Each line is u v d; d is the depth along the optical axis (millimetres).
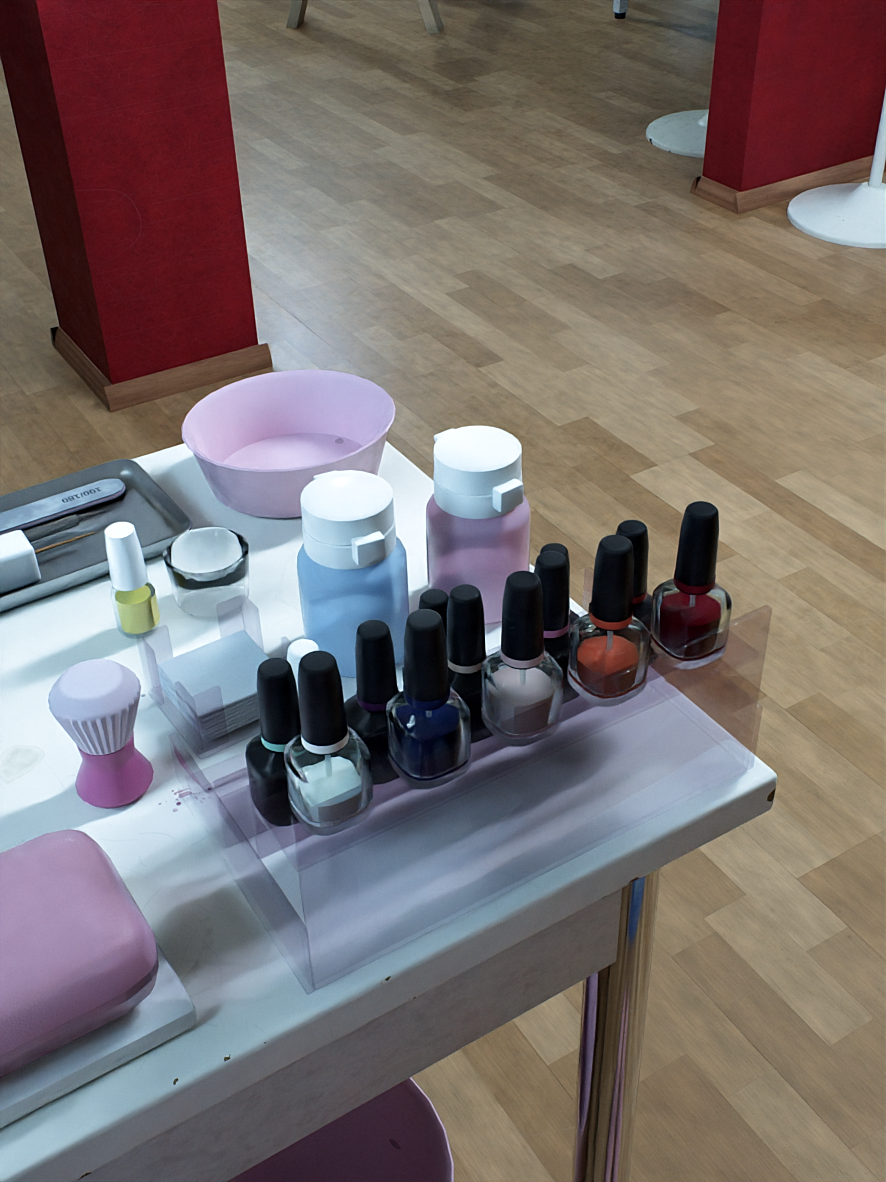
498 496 694
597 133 3740
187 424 846
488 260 3051
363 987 555
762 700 1827
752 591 2025
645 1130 1323
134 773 638
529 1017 1429
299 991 553
